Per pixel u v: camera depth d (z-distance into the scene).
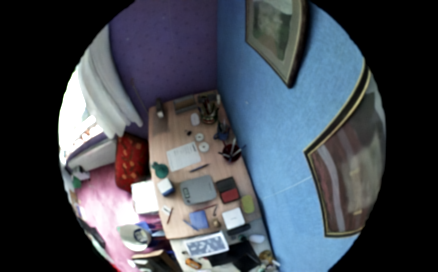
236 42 0.553
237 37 0.521
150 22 0.499
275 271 0.566
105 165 1.636
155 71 0.892
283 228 0.537
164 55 0.802
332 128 0.203
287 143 0.426
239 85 0.709
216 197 0.844
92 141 1.146
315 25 0.132
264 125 0.561
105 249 0.833
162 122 1.071
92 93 0.569
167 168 0.905
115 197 1.441
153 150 0.967
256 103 0.578
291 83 0.309
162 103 1.145
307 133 0.317
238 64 0.630
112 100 0.814
